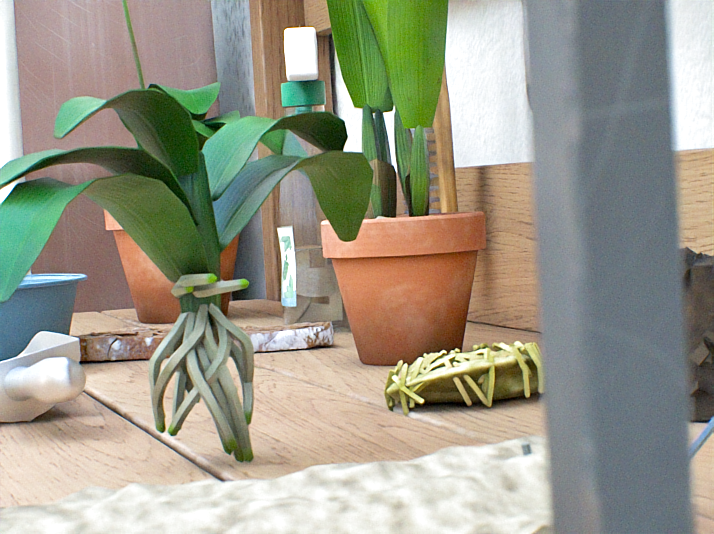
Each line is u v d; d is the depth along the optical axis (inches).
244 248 88.63
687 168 40.75
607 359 7.78
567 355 7.90
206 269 28.59
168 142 28.43
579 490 7.87
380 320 43.01
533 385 35.22
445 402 35.14
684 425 7.89
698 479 25.20
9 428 35.37
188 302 28.89
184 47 79.39
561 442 8.03
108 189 26.86
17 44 73.44
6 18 70.63
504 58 54.20
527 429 31.12
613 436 7.80
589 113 7.73
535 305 49.93
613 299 7.78
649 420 7.84
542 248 8.09
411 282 42.61
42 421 36.20
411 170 42.93
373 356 43.44
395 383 35.01
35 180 27.05
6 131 70.69
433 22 42.37
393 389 34.75
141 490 22.11
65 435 33.83
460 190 55.07
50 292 45.84
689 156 40.62
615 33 7.75
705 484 24.77
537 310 49.81
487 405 34.16
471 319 54.90
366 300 43.06
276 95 70.55
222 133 30.26
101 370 46.30
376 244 42.36
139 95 27.46
